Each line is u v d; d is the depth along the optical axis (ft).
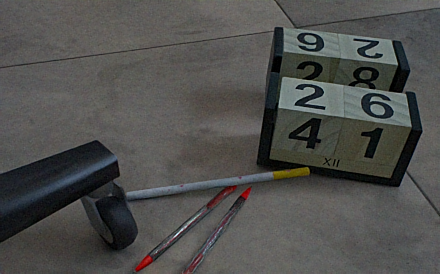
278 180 1.763
